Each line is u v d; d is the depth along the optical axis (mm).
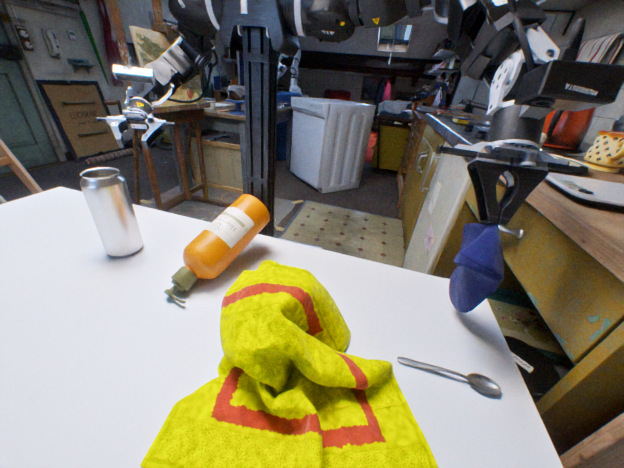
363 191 2875
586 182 479
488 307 476
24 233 551
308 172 2727
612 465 329
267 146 651
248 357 276
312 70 6646
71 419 276
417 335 408
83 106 2924
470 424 304
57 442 258
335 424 285
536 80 260
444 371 349
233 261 529
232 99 2028
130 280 458
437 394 331
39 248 513
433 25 4343
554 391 370
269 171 704
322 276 512
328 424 287
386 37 5151
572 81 244
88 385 306
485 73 381
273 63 580
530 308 906
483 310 468
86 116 2960
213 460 253
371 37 4948
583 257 369
